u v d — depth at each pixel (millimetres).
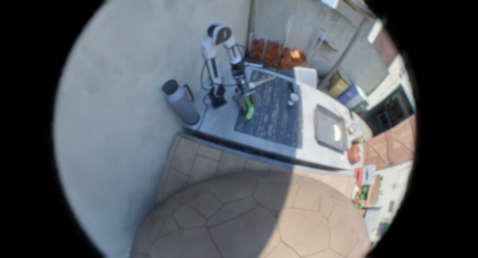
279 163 495
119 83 152
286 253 65
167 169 444
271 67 1991
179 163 459
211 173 449
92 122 87
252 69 738
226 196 234
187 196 266
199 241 106
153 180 391
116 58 103
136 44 141
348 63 1068
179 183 424
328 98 677
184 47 356
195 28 341
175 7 159
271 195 212
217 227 139
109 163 150
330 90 1731
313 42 1240
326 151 510
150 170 369
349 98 1517
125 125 215
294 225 115
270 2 813
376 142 835
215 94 485
